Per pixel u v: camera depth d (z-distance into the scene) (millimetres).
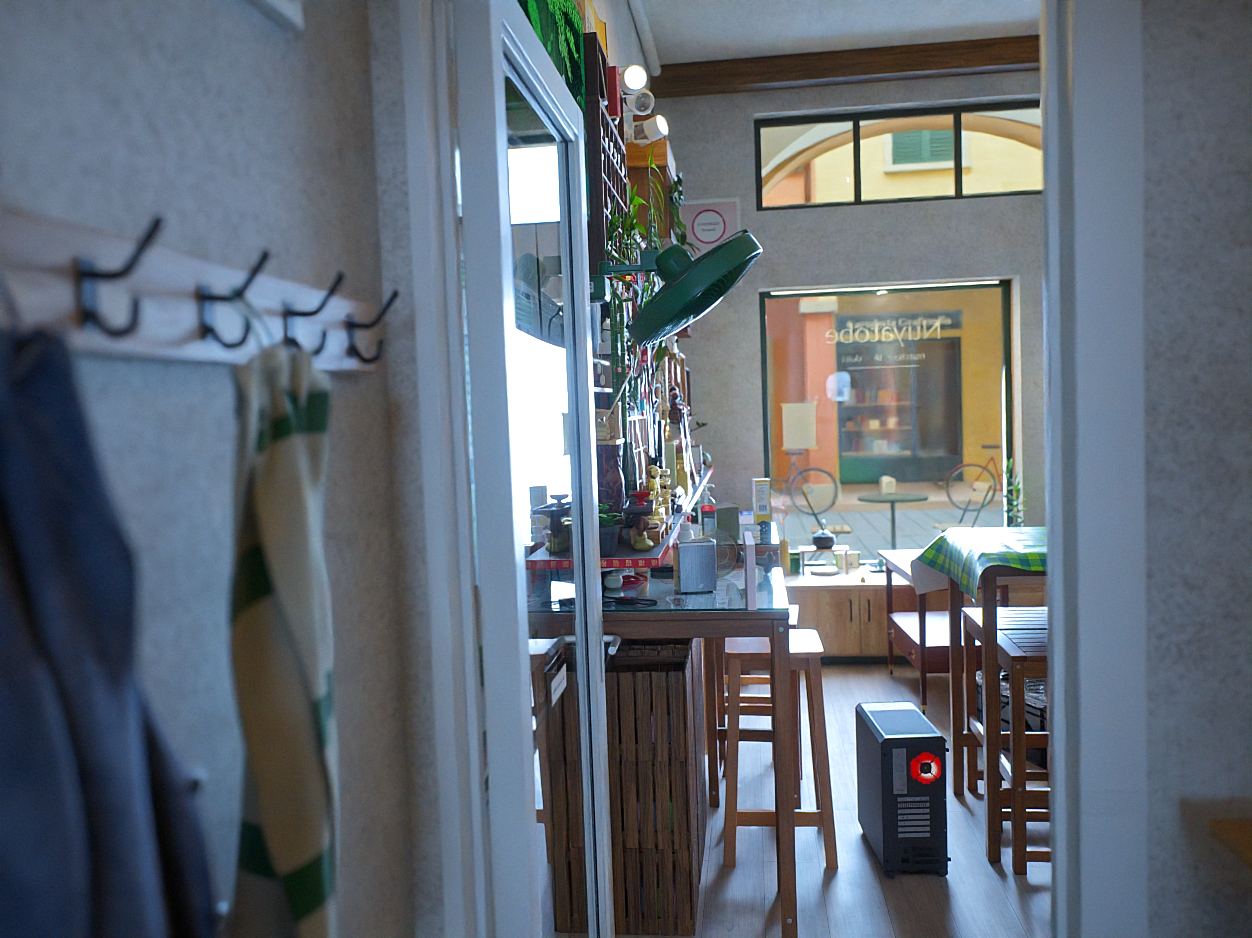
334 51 1341
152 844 656
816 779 3665
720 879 3296
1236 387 1355
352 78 1401
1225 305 1350
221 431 1026
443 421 1504
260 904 970
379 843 1416
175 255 918
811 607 5848
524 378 1879
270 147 1151
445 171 1526
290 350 975
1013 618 3732
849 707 5077
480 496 1647
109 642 631
